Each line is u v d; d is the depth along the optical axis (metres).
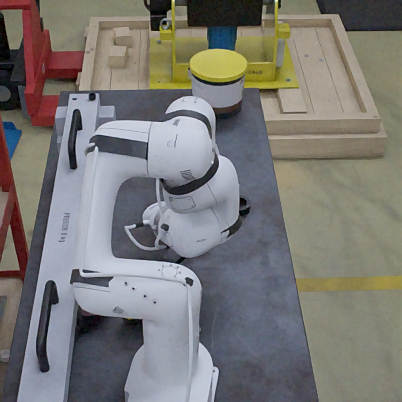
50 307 1.000
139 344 1.231
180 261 1.381
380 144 2.916
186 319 0.979
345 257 2.521
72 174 1.297
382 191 2.793
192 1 2.867
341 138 2.888
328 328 2.282
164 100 1.801
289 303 1.304
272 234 1.440
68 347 1.008
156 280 0.961
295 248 2.552
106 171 1.003
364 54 3.591
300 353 1.220
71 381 1.173
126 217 1.473
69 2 3.992
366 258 2.518
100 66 3.241
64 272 1.116
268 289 1.329
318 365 2.175
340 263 2.498
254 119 1.743
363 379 2.139
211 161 1.041
